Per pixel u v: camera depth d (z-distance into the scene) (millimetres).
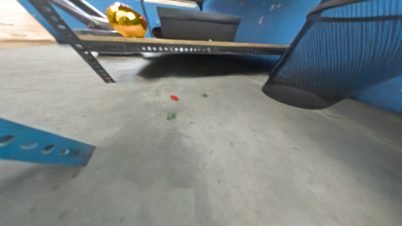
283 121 238
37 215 100
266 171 143
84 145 145
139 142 174
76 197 112
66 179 125
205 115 245
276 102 314
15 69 484
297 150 173
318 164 154
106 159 148
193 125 214
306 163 155
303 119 247
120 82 400
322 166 152
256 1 646
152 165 143
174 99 300
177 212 105
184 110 258
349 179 138
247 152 166
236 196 118
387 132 220
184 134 193
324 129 220
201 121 226
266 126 221
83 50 289
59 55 849
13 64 556
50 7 216
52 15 226
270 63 628
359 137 205
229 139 187
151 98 303
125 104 270
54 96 290
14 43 1182
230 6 904
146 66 645
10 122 87
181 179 130
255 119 240
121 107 258
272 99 330
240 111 265
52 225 95
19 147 88
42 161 99
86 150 146
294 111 276
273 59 605
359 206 115
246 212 107
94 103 268
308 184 131
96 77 437
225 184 128
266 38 624
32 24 1349
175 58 970
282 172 142
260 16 637
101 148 162
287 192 123
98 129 194
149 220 100
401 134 217
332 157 165
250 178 134
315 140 193
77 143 137
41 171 131
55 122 205
